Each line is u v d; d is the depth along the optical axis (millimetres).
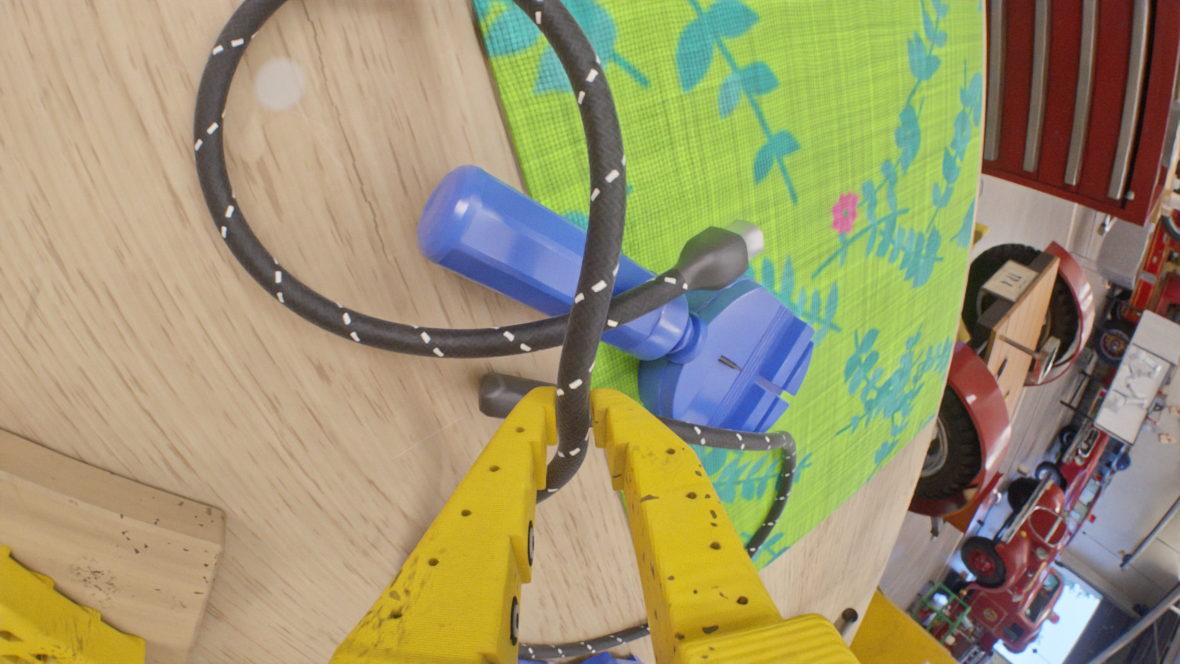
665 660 65
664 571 68
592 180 84
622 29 110
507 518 76
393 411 128
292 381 112
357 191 102
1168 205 1825
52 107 61
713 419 167
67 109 63
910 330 244
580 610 208
